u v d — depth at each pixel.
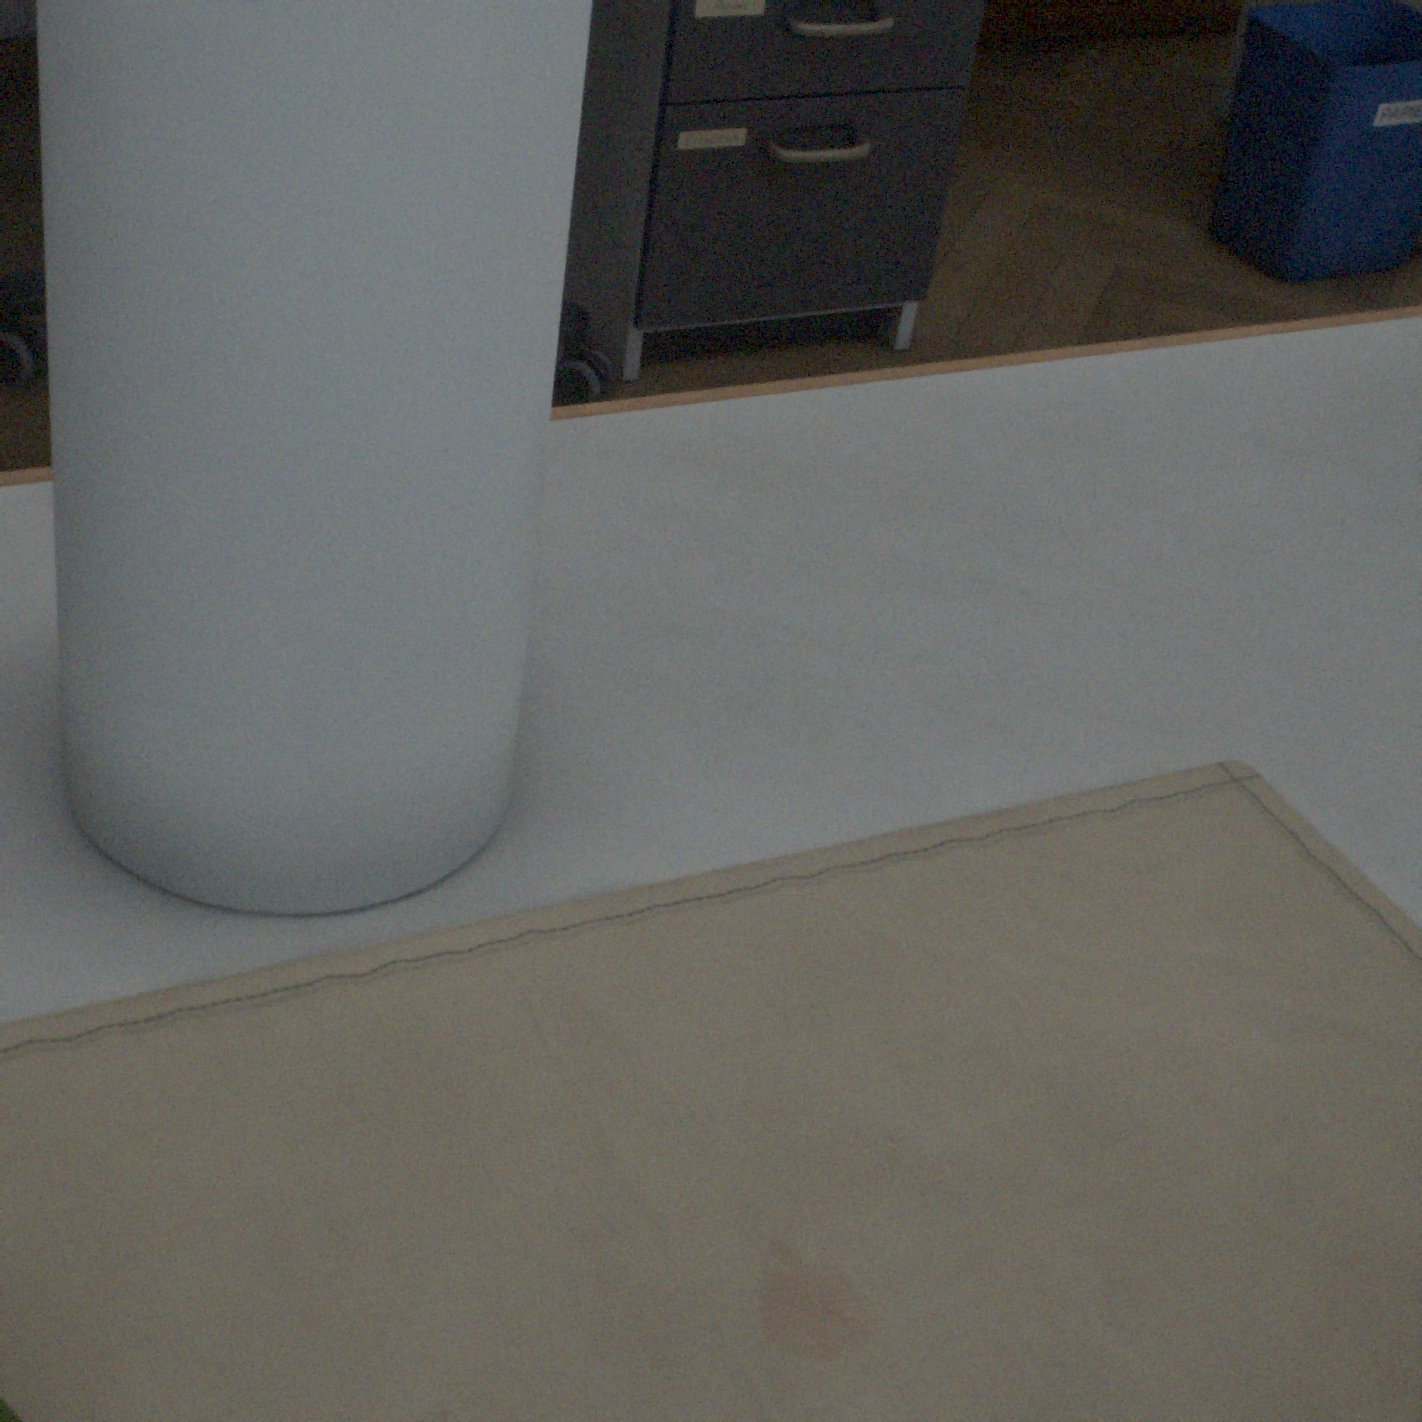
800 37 2.526
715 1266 0.521
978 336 2.921
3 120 3.086
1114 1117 0.575
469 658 0.579
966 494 0.822
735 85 2.519
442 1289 0.506
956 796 0.677
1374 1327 0.530
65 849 0.610
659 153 2.527
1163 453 0.865
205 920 0.594
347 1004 0.575
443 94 0.484
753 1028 0.585
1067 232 3.223
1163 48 3.904
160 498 0.534
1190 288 3.120
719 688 0.706
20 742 0.644
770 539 0.781
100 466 0.541
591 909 0.615
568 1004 0.584
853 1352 0.506
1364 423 0.906
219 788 0.575
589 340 2.763
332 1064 0.558
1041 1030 0.598
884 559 0.779
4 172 2.957
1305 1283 0.539
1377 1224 0.557
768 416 0.851
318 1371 0.485
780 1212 0.537
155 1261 0.503
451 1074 0.560
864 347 2.856
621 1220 0.528
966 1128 0.566
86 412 0.537
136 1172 0.523
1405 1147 0.579
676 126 2.515
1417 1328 0.532
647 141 2.544
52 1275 0.497
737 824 0.653
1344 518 0.842
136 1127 0.534
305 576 0.540
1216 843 0.672
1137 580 0.789
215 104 0.477
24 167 2.977
